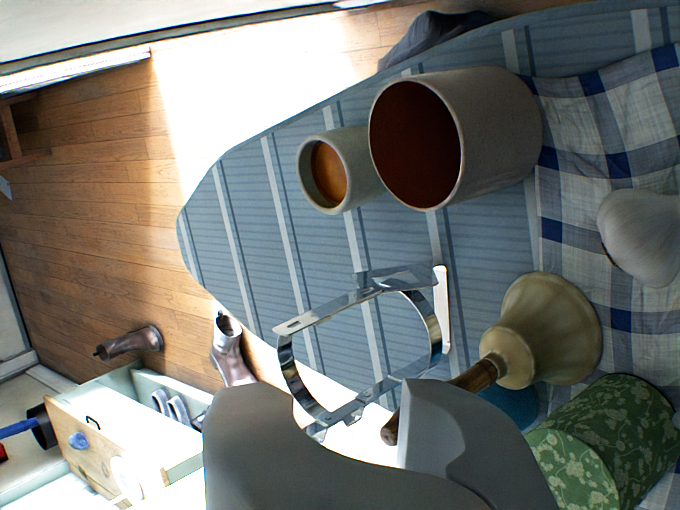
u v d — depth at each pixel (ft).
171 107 7.973
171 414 9.937
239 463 0.595
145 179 8.970
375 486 0.573
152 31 4.540
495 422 0.682
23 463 11.254
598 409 1.486
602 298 1.591
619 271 1.535
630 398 1.519
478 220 1.767
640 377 1.591
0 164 10.323
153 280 9.792
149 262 9.689
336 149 1.742
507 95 1.443
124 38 4.312
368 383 2.313
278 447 0.622
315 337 2.424
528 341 1.574
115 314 11.156
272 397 0.748
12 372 14.755
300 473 0.586
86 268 11.361
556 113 1.499
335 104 1.963
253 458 0.603
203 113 7.578
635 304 1.535
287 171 2.214
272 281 2.483
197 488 7.496
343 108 1.947
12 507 9.844
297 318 1.661
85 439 9.285
